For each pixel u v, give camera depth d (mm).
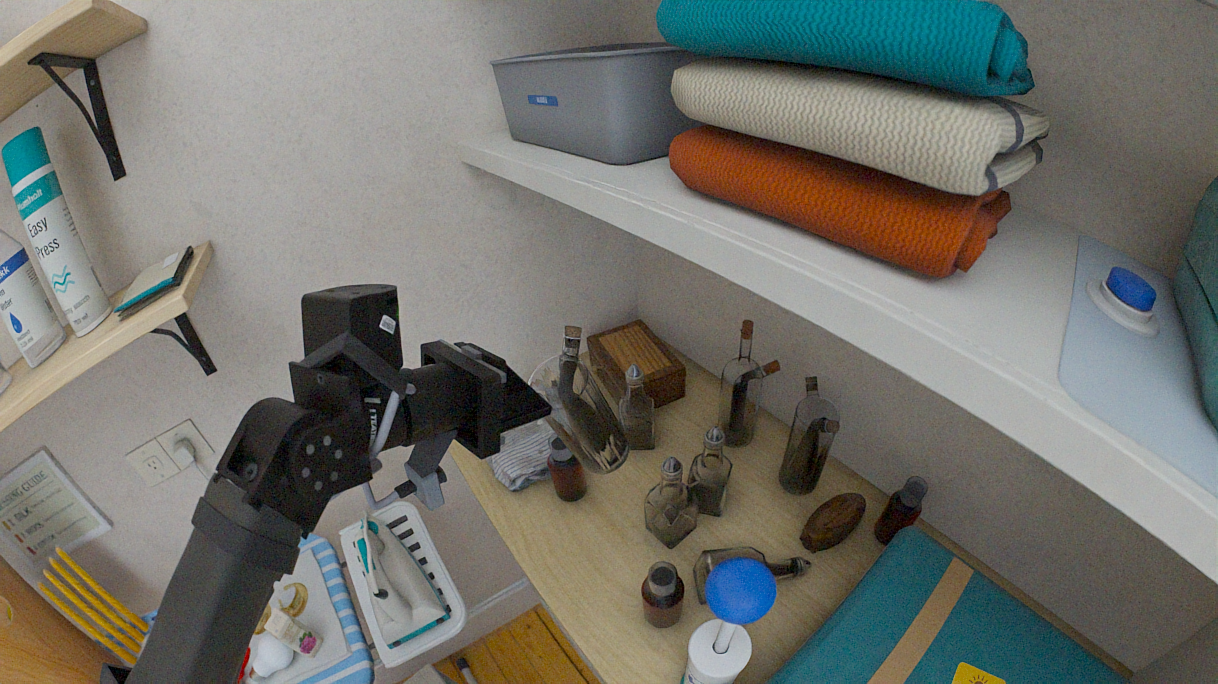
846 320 255
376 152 616
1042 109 302
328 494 242
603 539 686
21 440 326
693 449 817
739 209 352
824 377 722
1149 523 115
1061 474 404
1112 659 323
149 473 526
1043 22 256
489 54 648
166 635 141
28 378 257
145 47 320
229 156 474
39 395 245
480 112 688
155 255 449
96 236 370
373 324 288
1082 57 240
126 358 458
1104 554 352
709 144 338
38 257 247
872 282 254
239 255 541
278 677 482
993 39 146
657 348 933
